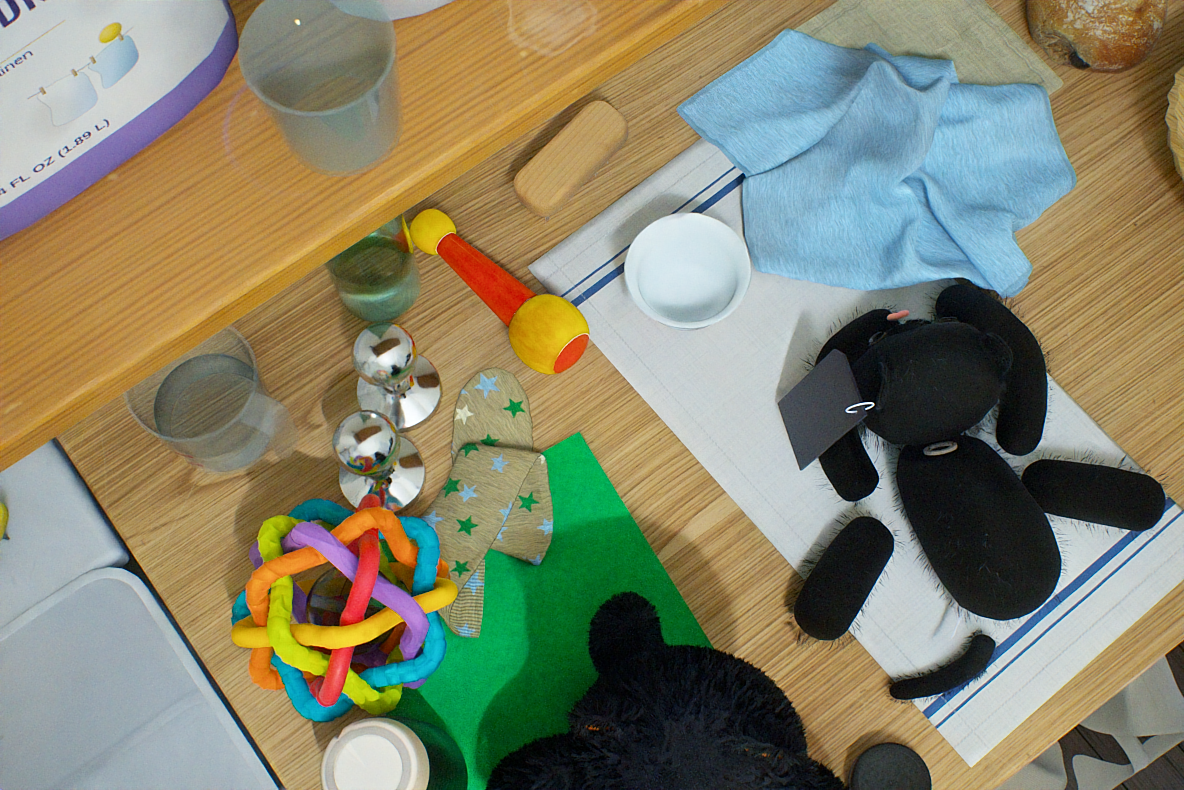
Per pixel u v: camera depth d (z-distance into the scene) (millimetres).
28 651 1166
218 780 1396
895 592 1066
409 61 707
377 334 1038
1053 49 1195
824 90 1184
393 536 986
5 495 1164
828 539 1079
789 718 844
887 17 1220
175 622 1191
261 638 956
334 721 1045
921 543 1043
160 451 1111
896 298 1140
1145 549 1073
